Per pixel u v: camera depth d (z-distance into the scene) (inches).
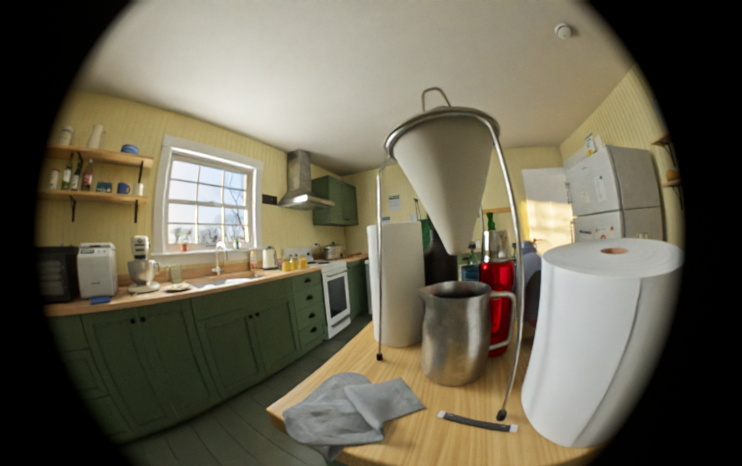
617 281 2.23
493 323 11.08
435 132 9.04
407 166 11.51
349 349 15.90
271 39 30.24
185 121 47.28
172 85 30.77
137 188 31.07
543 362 4.89
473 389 8.37
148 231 38.33
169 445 12.27
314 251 115.68
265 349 50.47
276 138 81.59
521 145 88.52
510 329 9.61
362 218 142.34
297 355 61.93
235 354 41.30
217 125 59.76
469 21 24.53
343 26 30.13
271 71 41.59
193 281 47.33
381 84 53.54
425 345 11.12
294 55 37.56
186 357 28.82
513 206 6.47
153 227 39.64
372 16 27.36
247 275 67.12
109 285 17.97
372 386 10.41
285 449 24.28
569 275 4.19
